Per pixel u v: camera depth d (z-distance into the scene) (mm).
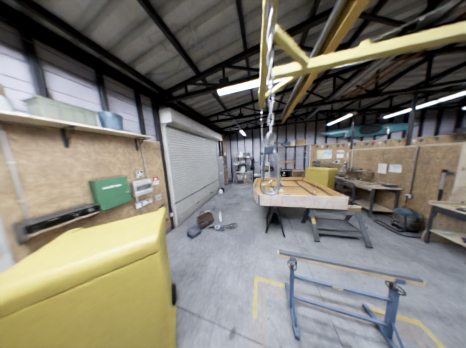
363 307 1220
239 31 1538
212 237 2427
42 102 1002
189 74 2097
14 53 1062
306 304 1274
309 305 1264
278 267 1708
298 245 2098
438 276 1480
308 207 2225
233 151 7129
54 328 599
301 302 1293
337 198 2085
